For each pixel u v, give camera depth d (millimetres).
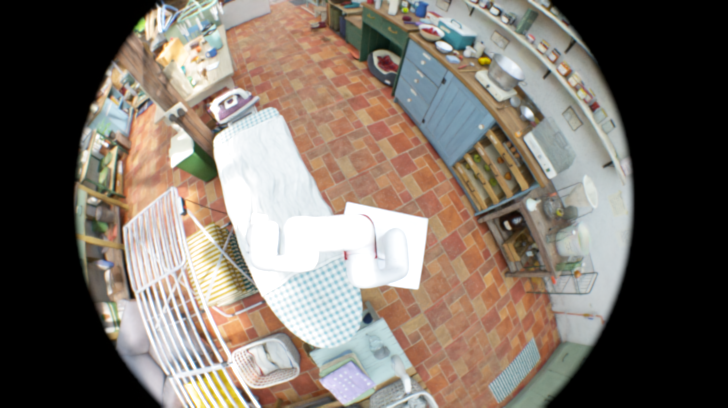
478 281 1577
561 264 986
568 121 848
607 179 673
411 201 1780
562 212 1063
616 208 631
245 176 808
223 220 1647
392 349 875
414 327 1451
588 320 916
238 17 2691
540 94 978
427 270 1603
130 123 2010
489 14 814
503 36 961
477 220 1742
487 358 1332
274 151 849
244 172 814
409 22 1280
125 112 1869
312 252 417
